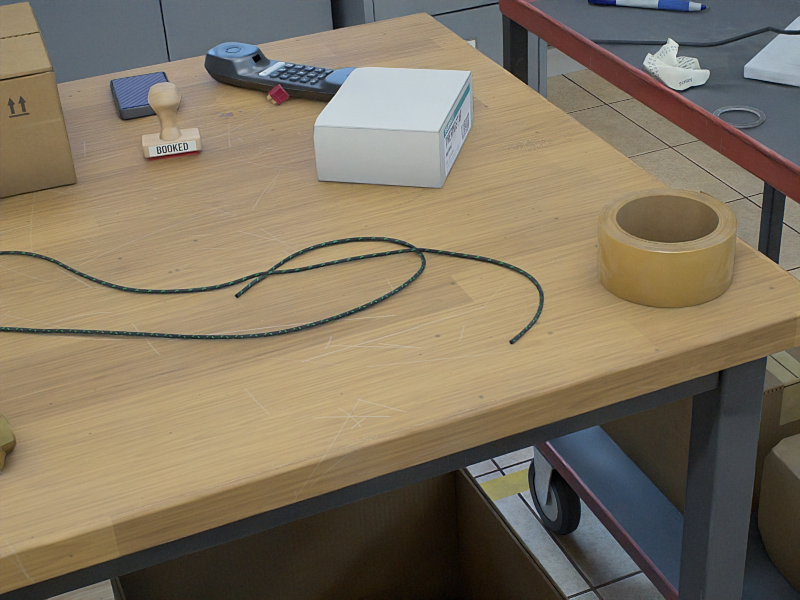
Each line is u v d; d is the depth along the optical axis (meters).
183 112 1.314
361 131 1.122
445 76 1.209
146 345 0.943
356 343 0.929
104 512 0.785
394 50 1.431
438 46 1.434
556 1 1.595
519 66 1.608
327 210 1.110
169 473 0.813
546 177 1.140
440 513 1.465
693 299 0.942
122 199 1.151
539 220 1.072
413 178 1.133
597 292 0.969
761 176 1.156
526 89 1.314
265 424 0.852
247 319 0.965
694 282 0.934
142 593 1.342
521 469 2.078
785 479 1.518
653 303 0.945
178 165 1.206
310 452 0.823
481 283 0.991
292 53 1.442
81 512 0.786
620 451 1.800
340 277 1.011
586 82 3.444
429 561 1.493
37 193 1.172
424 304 0.969
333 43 1.461
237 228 1.091
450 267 1.014
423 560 1.489
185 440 0.842
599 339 0.915
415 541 1.469
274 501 0.818
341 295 0.987
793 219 2.735
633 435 1.754
